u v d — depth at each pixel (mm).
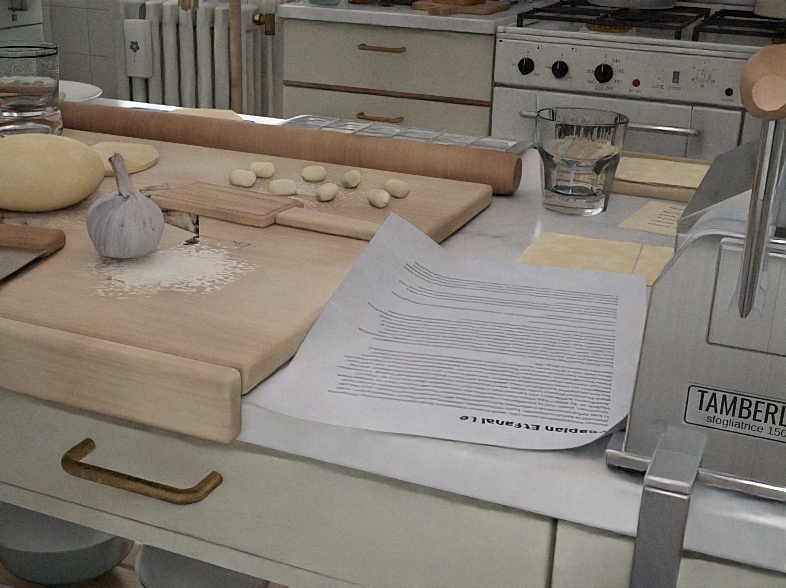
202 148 1080
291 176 983
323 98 2514
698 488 514
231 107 2961
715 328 478
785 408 482
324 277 724
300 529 664
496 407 588
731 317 446
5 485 765
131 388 595
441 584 635
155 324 635
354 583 667
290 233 816
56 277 706
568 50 2241
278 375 620
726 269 467
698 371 493
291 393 596
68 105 1174
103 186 929
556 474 528
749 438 494
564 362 649
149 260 744
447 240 879
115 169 721
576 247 866
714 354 488
